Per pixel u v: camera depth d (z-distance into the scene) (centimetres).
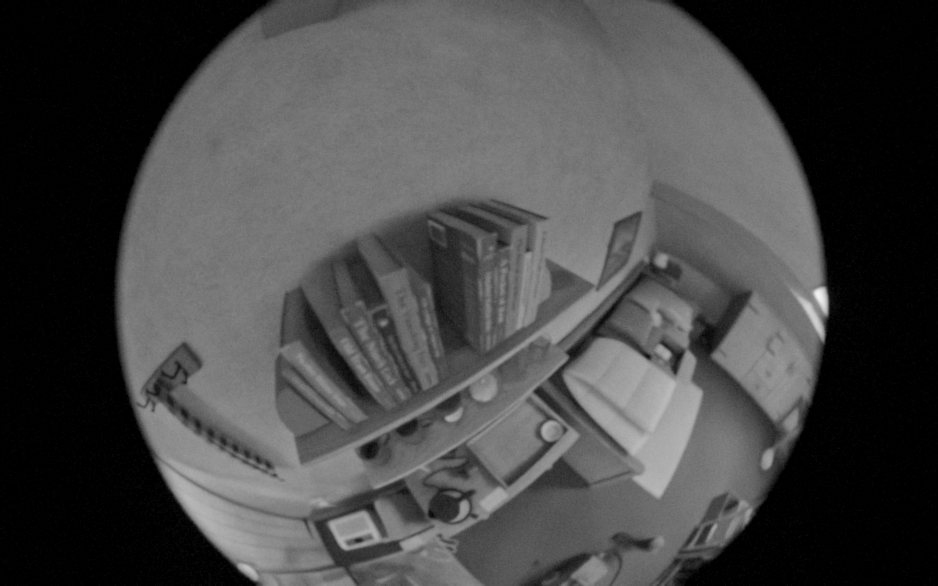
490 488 74.5
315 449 25.6
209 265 17.5
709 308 207.2
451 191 40.7
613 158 70.1
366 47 15.8
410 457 52.2
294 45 8.2
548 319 47.8
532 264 36.9
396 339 27.0
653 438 126.1
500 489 73.7
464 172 39.9
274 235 24.7
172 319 12.2
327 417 29.6
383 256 25.6
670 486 83.2
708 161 55.9
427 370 33.6
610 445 82.6
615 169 75.2
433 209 40.5
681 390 152.5
